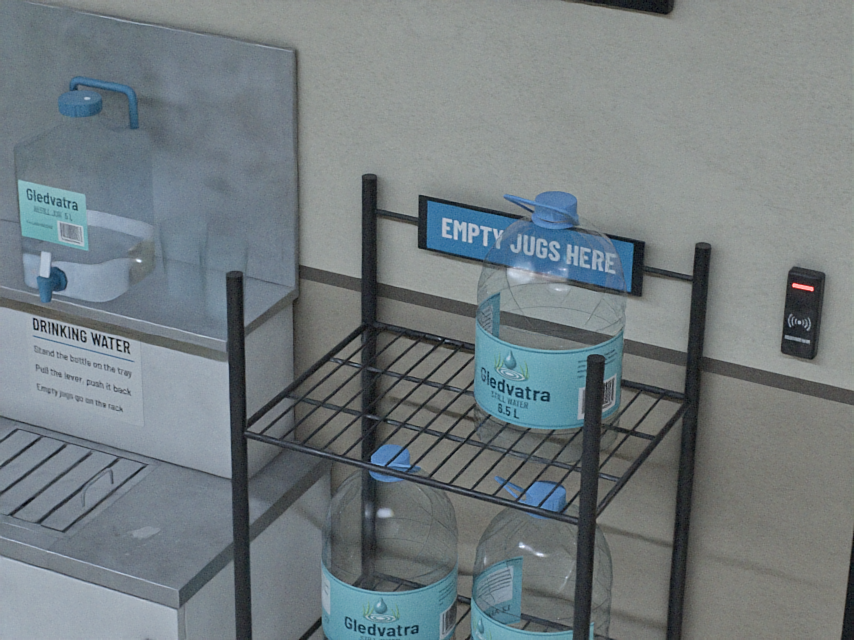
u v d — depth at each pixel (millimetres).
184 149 3174
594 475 2622
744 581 3056
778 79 2739
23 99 3271
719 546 3052
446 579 3014
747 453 2973
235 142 3129
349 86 3025
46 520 3094
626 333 2983
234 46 3065
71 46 3192
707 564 3073
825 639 3034
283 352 3215
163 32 3109
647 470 3056
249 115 3099
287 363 3234
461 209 2991
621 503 3097
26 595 3080
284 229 3151
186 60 3110
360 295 3157
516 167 2957
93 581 3008
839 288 2815
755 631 3081
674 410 2997
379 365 3191
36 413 3325
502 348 2726
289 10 3020
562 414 2741
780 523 2993
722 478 3006
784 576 3024
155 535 3065
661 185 2871
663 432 2861
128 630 3017
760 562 3032
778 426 2935
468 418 3157
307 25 3017
